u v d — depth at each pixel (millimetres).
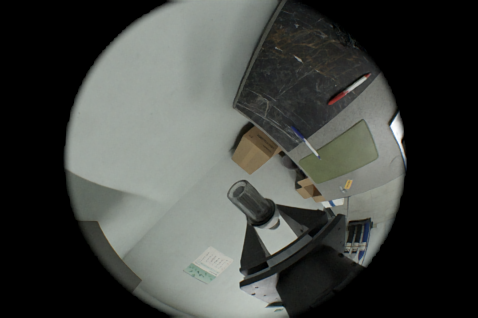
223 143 718
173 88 135
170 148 264
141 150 165
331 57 74
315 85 148
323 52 78
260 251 68
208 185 940
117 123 81
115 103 60
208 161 741
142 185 233
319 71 118
